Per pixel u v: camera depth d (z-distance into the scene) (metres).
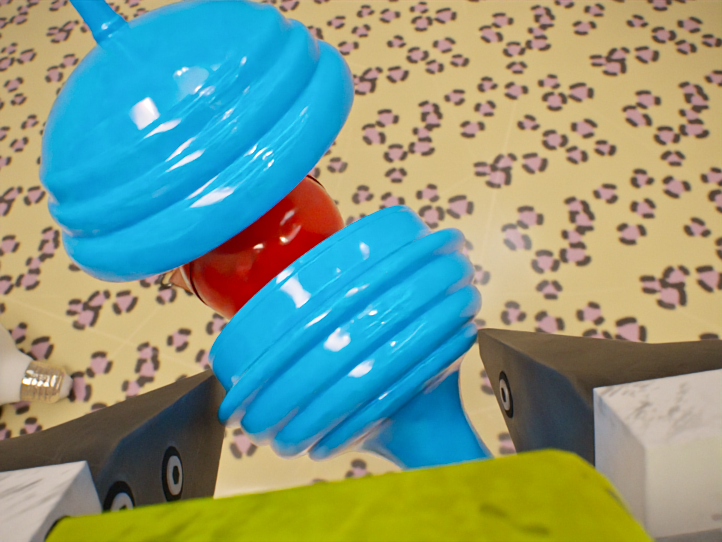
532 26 0.496
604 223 0.404
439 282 0.094
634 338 0.365
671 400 0.057
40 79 0.544
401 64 0.495
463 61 0.488
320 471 0.353
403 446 0.101
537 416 0.085
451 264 0.098
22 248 0.457
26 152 0.503
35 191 0.482
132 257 0.084
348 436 0.094
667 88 0.449
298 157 0.084
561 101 0.456
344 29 0.523
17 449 0.073
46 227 0.463
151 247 0.083
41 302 0.432
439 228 0.418
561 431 0.074
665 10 0.486
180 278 0.419
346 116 0.092
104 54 0.086
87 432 0.077
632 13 0.489
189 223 0.081
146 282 0.428
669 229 0.396
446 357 0.096
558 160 0.432
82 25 0.572
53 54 0.558
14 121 0.523
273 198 0.083
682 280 0.378
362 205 0.435
